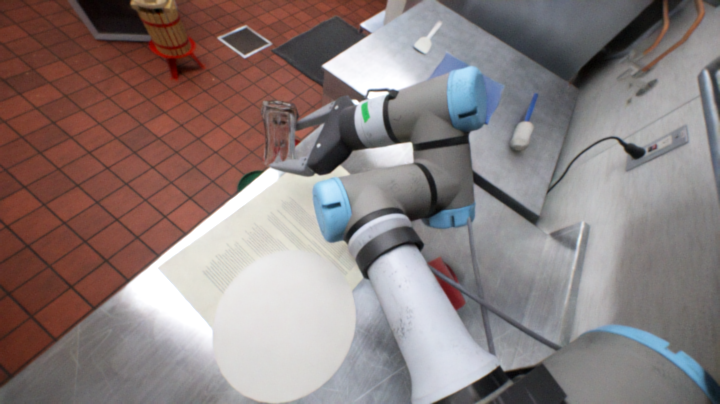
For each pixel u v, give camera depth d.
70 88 1.544
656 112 0.662
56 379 0.365
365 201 0.219
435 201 0.254
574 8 1.023
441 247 0.597
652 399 0.138
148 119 1.564
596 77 1.186
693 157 0.486
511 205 0.742
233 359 0.416
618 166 0.654
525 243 0.655
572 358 0.165
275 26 2.232
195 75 1.796
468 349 0.155
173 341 0.413
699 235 0.392
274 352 0.433
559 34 1.101
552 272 0.575
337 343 0.459
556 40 1.120
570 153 0.925
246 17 2.201
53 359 0.374
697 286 0.353
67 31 1.727
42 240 1.173
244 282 0.470
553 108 0.970
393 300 0.180
